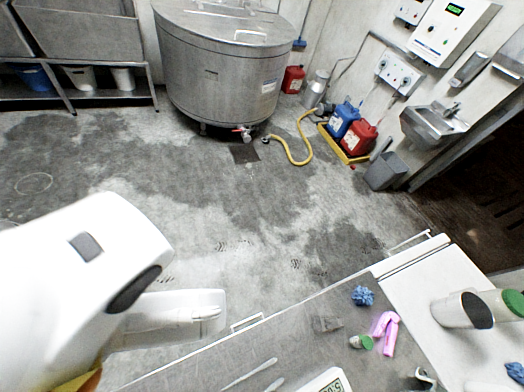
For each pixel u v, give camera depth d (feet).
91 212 0.412
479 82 5.373
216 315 0.487
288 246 5.771
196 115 6.566
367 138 7.646
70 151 6.116
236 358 1.815
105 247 0.376
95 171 5.901
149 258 0.383
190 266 4.944
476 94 5.467
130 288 0.371
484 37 5.138
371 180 7.756
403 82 6.706
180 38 5.017
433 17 5.519
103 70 7.864
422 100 6.609
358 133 7.761
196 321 0.466
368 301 2.213
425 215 7.623
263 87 6.167
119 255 0.373
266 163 7.505
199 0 5.876
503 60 4.696
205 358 1.772
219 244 5.402
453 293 2.636
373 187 7.745
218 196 6.259
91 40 5.644
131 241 0.393
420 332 2.425
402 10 6.302
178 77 5.872
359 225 6.718
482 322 2.298
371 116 8.322
